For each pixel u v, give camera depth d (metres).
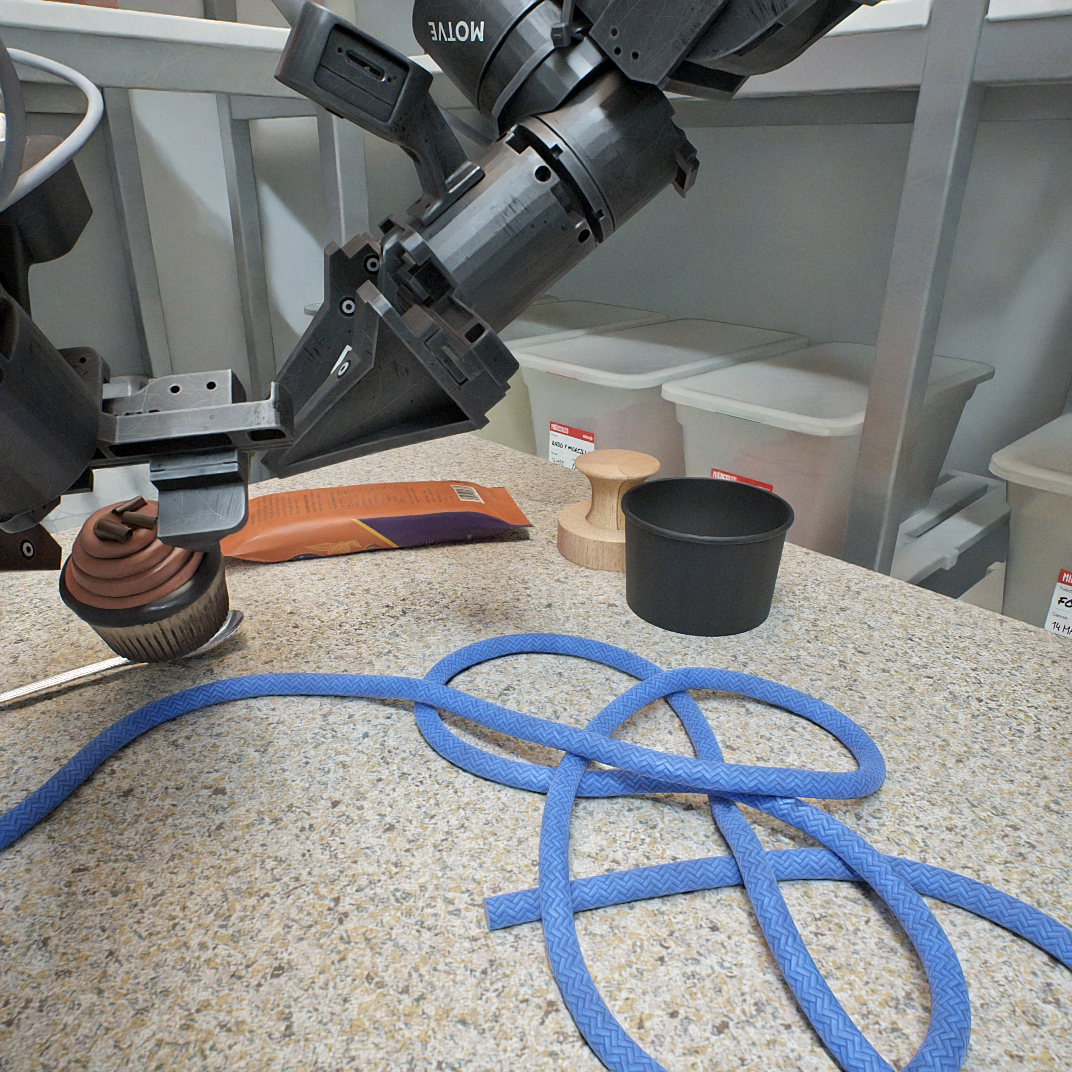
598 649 0.415
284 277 1.234
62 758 0.348
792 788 0.298
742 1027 0.243
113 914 0.277
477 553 0.534
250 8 1.095
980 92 0.495
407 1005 0.248
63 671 0.407
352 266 0.373
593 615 0.463
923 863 0.289
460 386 0.302
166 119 1.065
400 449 0.724
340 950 0.265
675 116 1.150
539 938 0.270
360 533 0.521
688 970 0.260
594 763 0.349
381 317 0.309
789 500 0.732
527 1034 0.241
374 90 0.294
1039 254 0.923
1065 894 0.289
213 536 0.293
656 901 0.284
